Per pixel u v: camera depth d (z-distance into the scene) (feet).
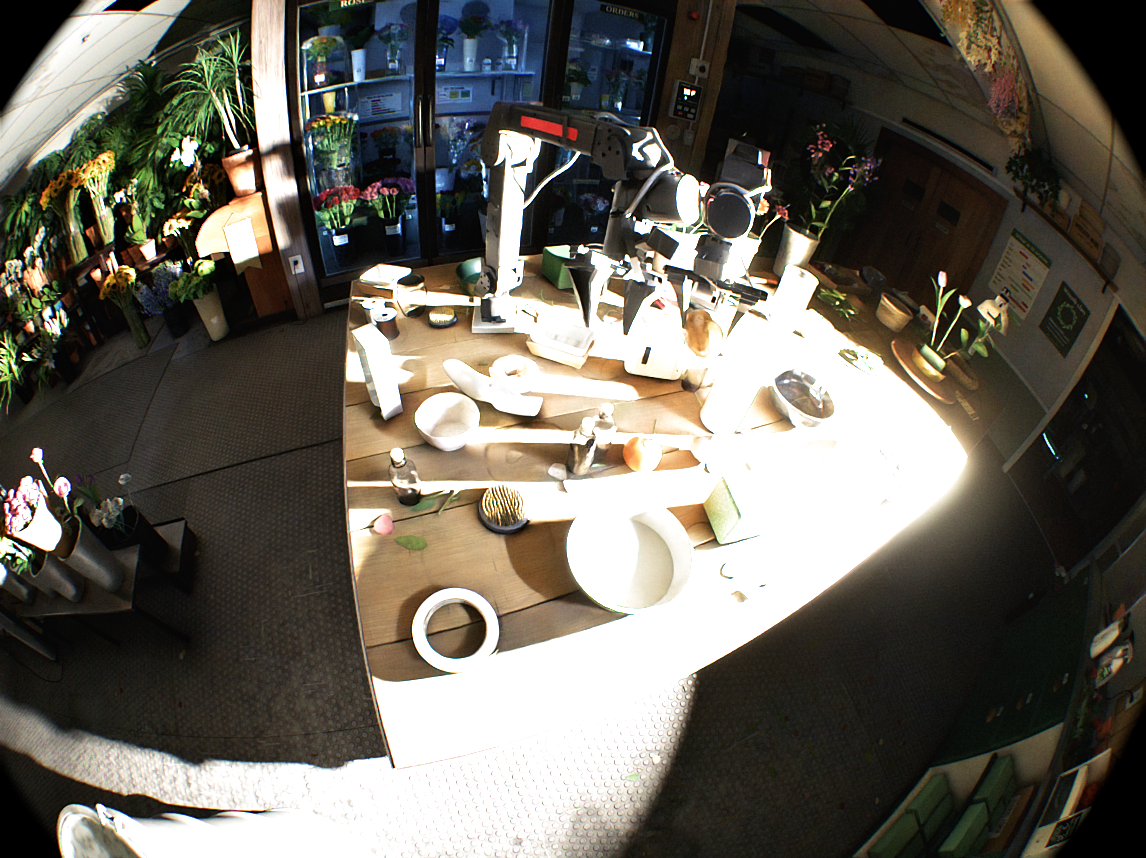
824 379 2.914
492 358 2.585
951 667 3.728
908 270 9.472
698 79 6.279
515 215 2.158
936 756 2.531
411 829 2.602
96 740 1.595
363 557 1.630
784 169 12.731
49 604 1.730
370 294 3.027
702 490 2.062
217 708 2.874
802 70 8.761
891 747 3.098
